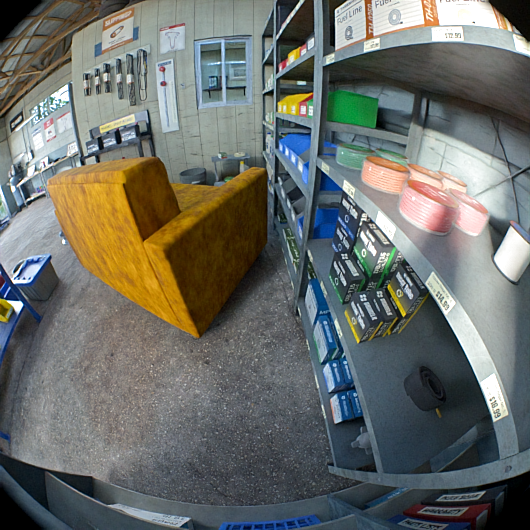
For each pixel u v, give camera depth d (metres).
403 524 0.129
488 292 0.191
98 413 0.683
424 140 0.573
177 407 0.794
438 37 0.084
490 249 0.271
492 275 0.216
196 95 1.722
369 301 0.525
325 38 0.377
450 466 0.247
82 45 0.793
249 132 2.071
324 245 0.866
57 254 1.681
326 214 1.040
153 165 0.594
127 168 0.517
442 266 0.234
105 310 1.186
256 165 2.346
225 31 1.227
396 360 0.481
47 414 0.553
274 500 0.485
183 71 1.486
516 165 0.223
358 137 1.048
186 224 0.718
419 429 0.322
